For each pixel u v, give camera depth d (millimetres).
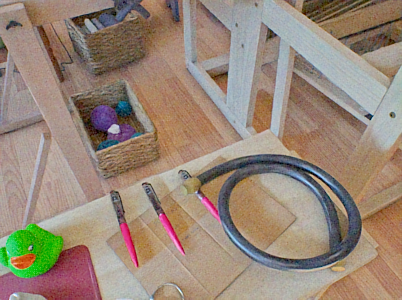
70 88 1591
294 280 466
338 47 754
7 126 1395
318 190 535
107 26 1641
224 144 1368
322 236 505
